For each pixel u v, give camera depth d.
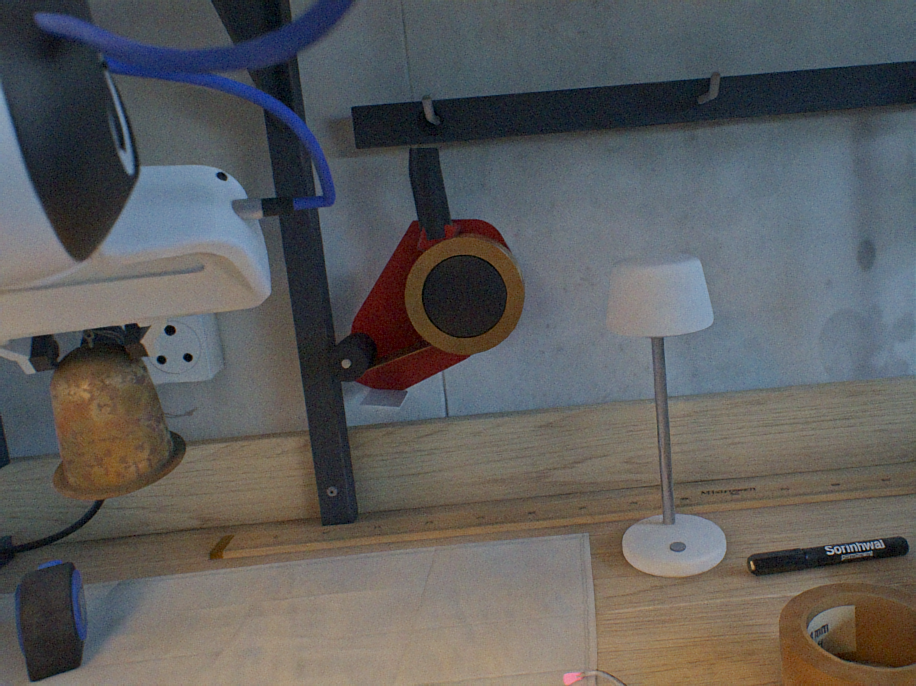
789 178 0.839
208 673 0.597
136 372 0.472
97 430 0.460
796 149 0.834
